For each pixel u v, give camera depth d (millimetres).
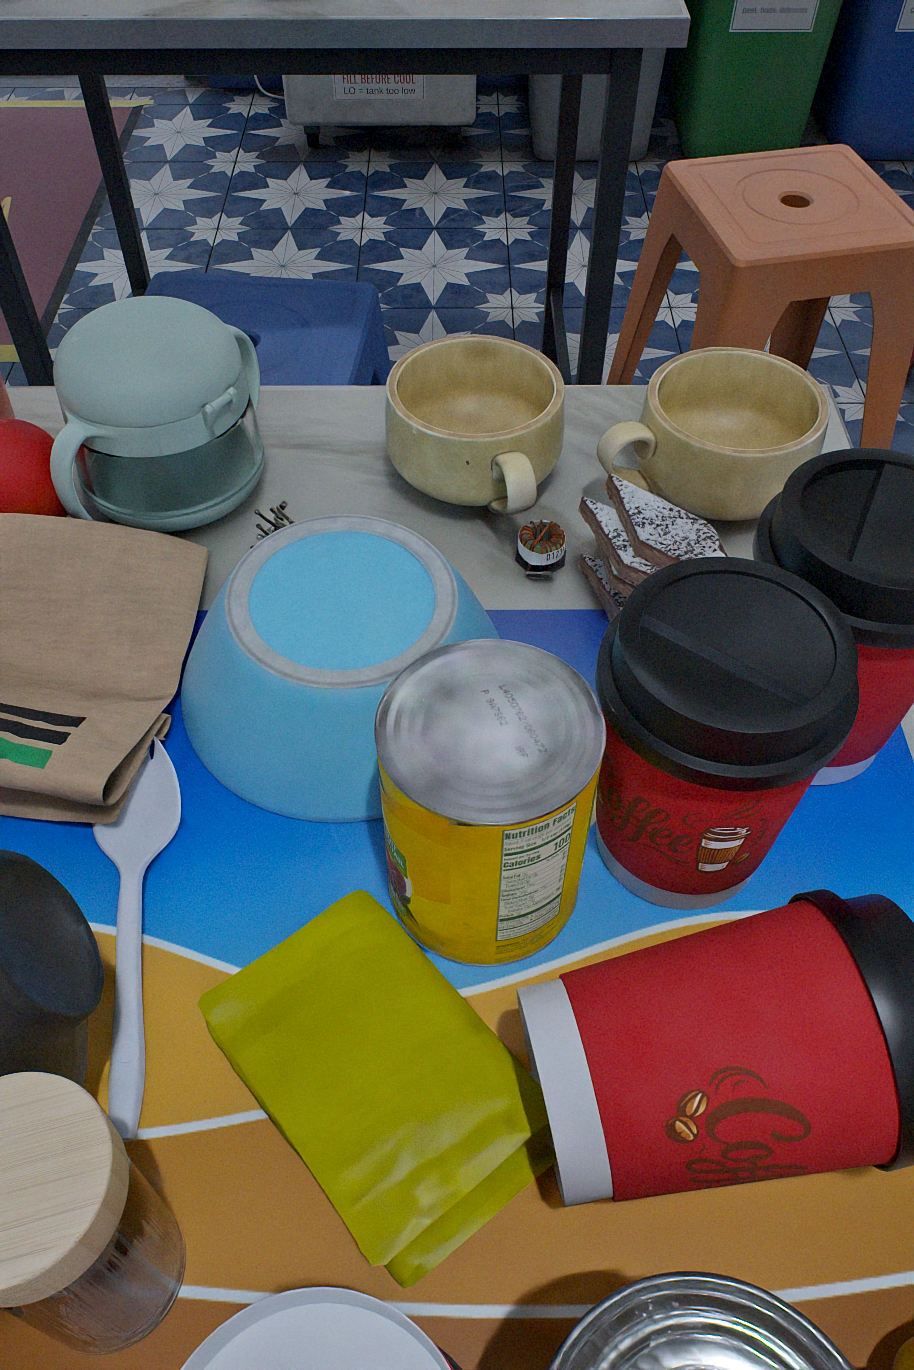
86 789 417
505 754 346
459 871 355
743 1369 231
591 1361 232
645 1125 310
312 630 436
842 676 339
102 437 505
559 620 521
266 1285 340
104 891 428
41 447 516
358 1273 342
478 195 2327
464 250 2180
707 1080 310
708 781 339
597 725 354
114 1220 266
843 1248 346
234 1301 337
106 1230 262
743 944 334
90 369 494
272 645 431
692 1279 240
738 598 363
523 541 537
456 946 398
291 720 424
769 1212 353
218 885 430
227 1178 360
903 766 466
